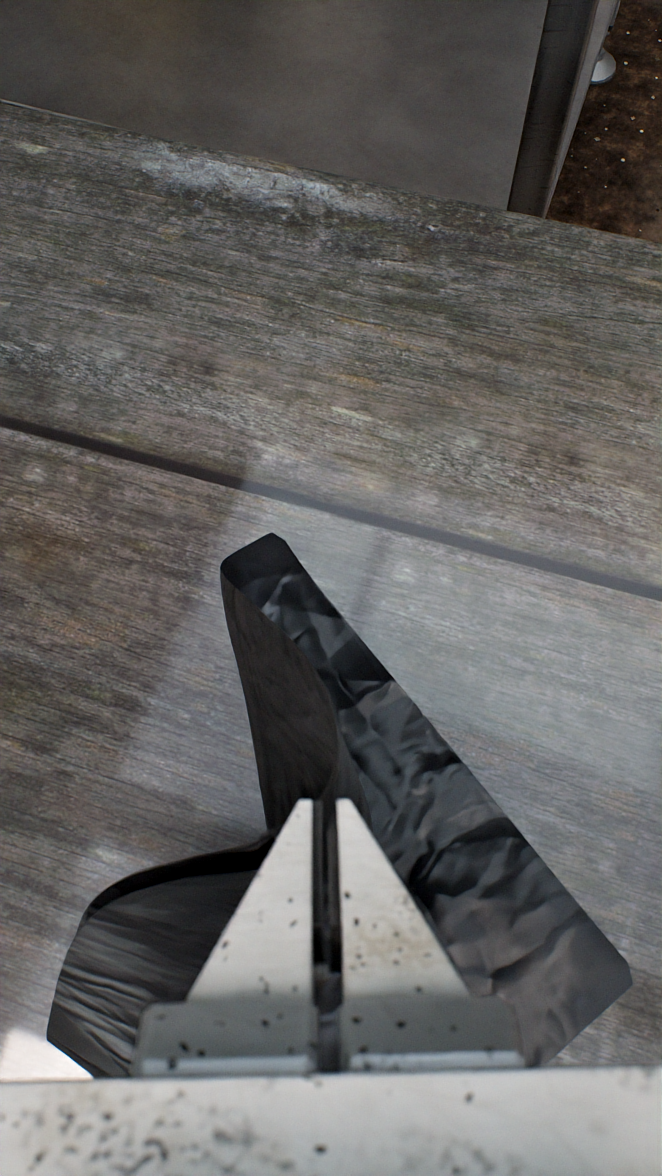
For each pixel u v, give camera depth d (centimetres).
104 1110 10.6
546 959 35.9
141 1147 10.2
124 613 42.2
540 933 36.3
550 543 42.7
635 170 141.5
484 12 119.9
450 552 42.7
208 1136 10.3
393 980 13.5
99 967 29.0
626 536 42.7
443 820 38.1
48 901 37.8
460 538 43.0
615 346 46.5
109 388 46.6
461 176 110.1
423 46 118.1
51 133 53.0
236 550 43.1
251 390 46.3
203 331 47.7
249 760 39.6
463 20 119.5
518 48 117.3
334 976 27.9
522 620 41.4
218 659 41.2
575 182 141.0
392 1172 9.9
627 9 154.0
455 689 40.4
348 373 46.5
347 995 13.3
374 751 39.3
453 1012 12.6
